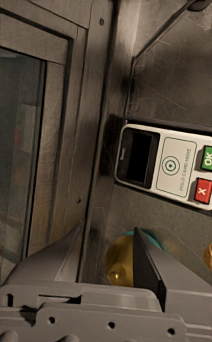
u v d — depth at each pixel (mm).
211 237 338
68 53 327
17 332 99
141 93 383
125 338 99
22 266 124
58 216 359
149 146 335
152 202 382
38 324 99
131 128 350
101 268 442
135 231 186
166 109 363
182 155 313
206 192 296
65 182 355
